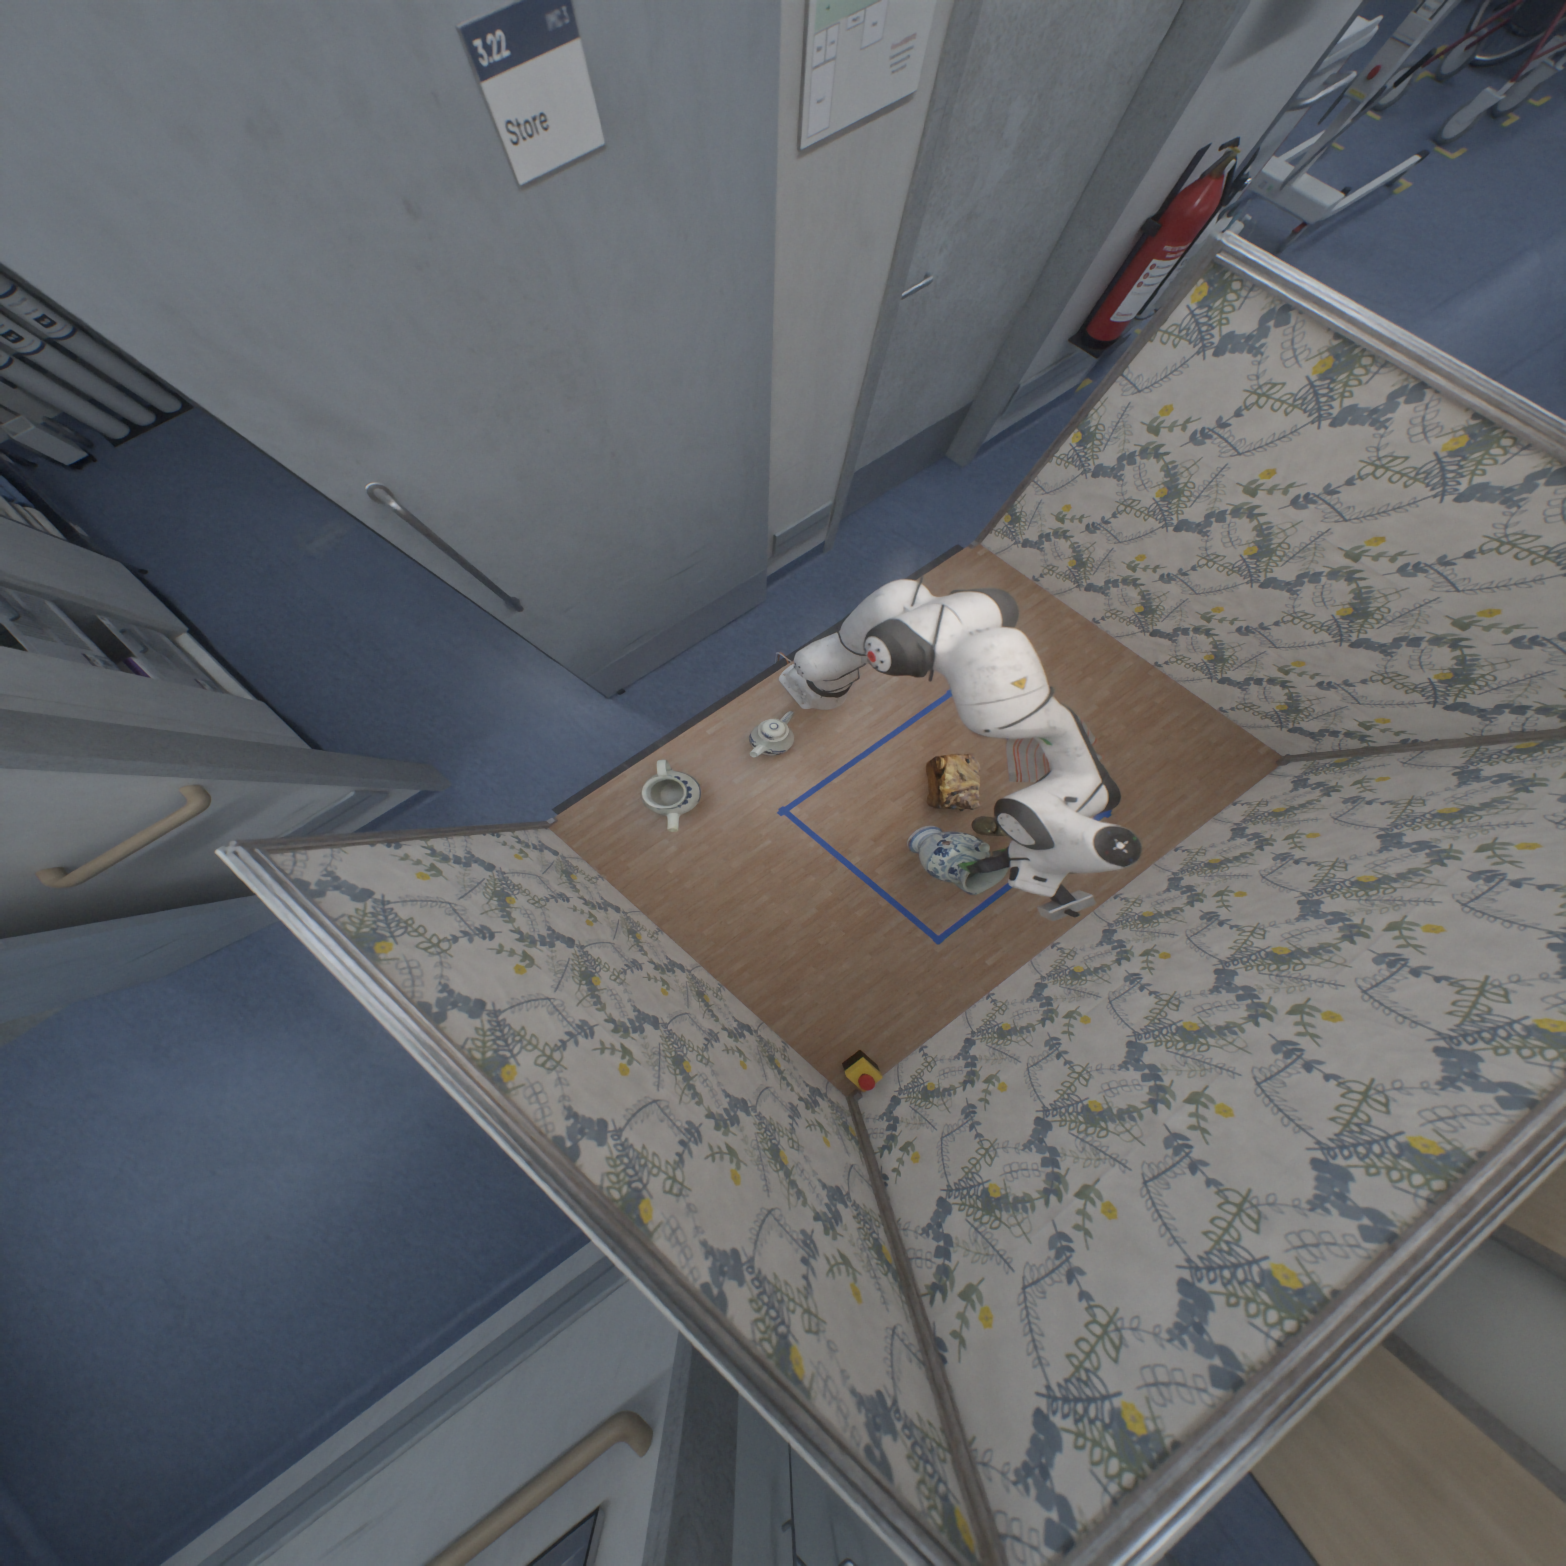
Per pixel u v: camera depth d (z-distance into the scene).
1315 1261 0.447
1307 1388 0.387
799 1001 1.090
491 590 1.026
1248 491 0.802
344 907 0.514
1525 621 0.704
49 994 1.409
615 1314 1.240
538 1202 1.698
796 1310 0.486
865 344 1.175
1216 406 0.742
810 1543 1.022
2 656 1.237
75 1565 1.518
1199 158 1.301
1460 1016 0.541
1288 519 0.796
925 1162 0.798
